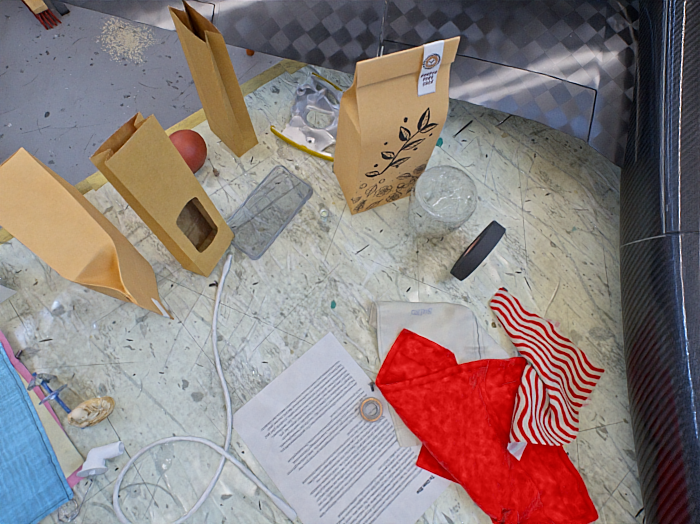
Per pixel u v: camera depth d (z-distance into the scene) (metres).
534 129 0.638
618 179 0.617
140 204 0.404
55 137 1.517
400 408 0.468
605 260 0.571
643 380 0.443
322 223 0.562
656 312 0.434
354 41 0.525
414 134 0.431
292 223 0.559
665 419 0.413
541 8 0.532
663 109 0.468
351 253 0.550
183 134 0.528
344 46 0.525
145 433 0.462
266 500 0.448
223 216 0.556
